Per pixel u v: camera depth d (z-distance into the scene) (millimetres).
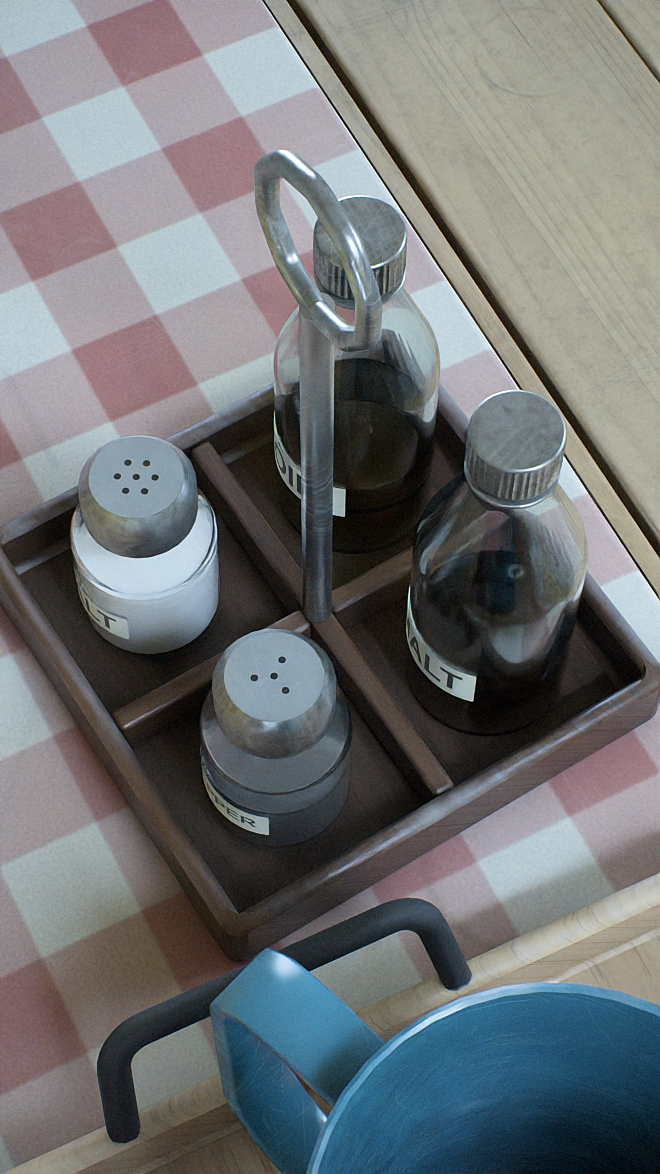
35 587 806
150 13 939
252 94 919
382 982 745
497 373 857
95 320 868
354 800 768
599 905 721
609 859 766
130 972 747
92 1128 723
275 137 909
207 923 747
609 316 1234
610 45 1323
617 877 763
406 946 751
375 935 685
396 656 793
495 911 757
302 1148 665
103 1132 687
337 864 735
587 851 767
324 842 761
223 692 696
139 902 758
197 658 793
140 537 726
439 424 824
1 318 868
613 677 789
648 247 1255
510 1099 623
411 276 878
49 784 778
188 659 793
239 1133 716
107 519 725
